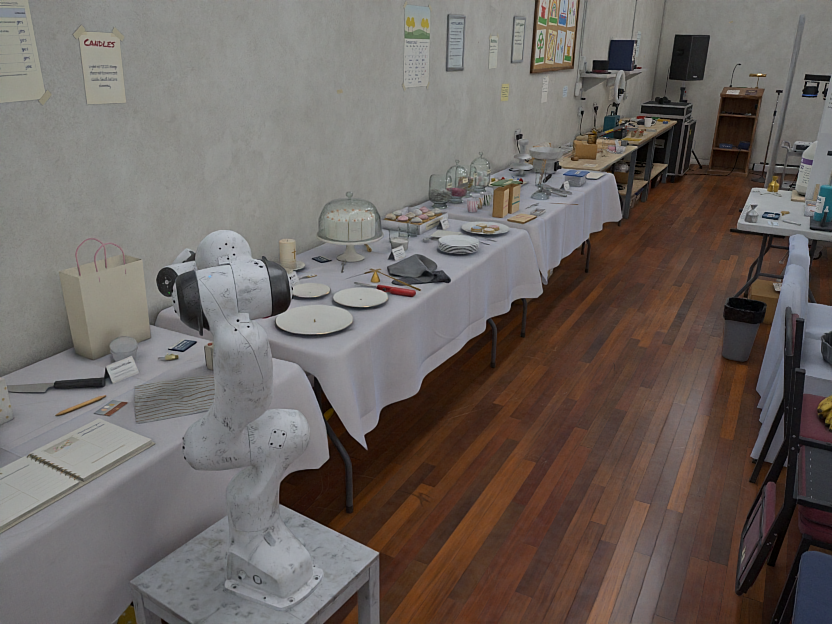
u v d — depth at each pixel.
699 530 2.604
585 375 3.780
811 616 1.631
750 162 9.921
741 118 9.433
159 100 2.412
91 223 2.265
